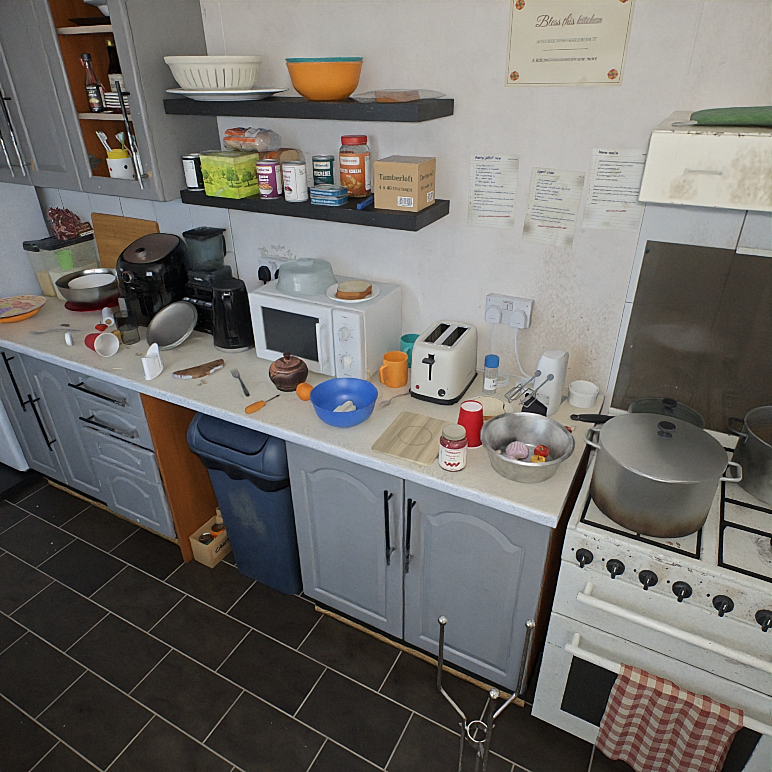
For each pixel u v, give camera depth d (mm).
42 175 2129
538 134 1543
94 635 2115
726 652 1210
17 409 2534
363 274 2020
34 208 2622
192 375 1928
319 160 1799
